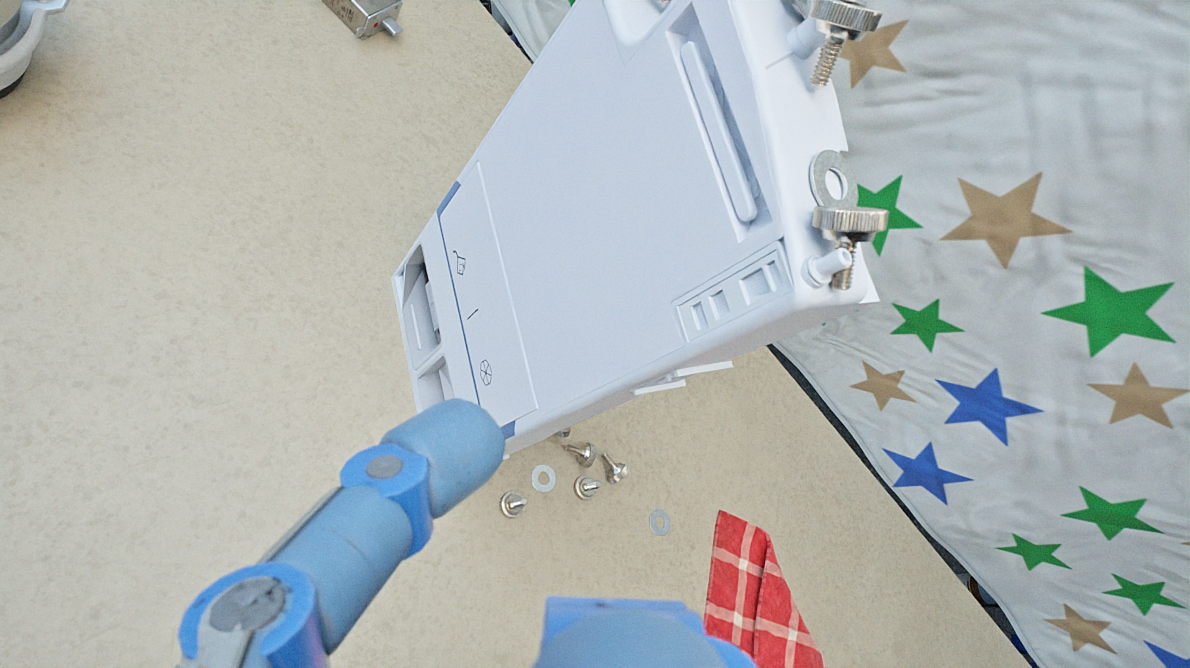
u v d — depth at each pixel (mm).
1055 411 552
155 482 375
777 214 186
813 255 184
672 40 220
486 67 628
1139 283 463
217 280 432
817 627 589
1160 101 395
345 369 454
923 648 650
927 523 711
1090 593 651
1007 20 426
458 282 387
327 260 476
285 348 439
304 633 86
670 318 229
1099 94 415
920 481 682
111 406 377
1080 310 497
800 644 551
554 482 505
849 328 632
